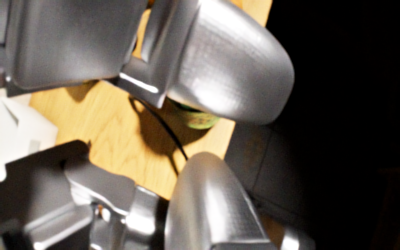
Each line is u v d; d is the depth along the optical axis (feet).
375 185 3.384
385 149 3.436
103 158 1.037
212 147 1.001
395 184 2.884
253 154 3.710
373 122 3.539
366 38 3.746
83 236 0.182
